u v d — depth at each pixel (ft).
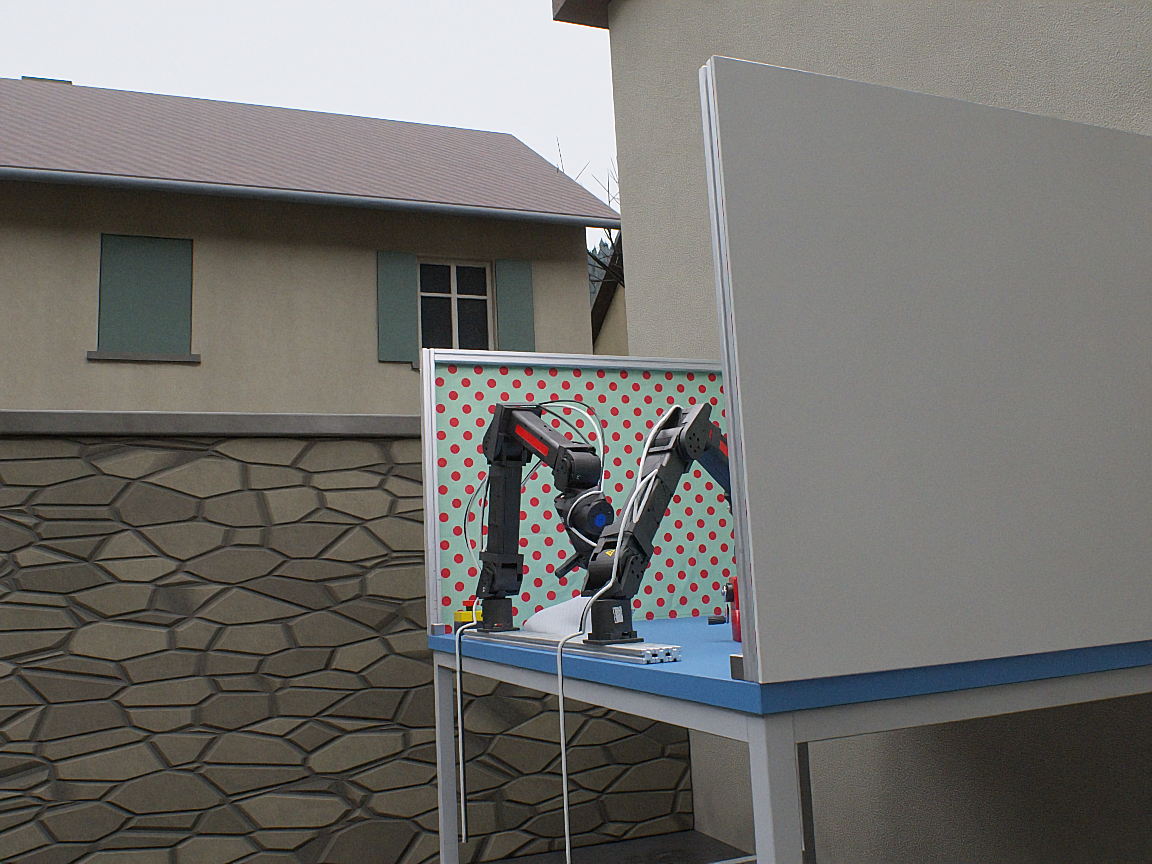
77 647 10.084
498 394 8.390
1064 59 7.152
